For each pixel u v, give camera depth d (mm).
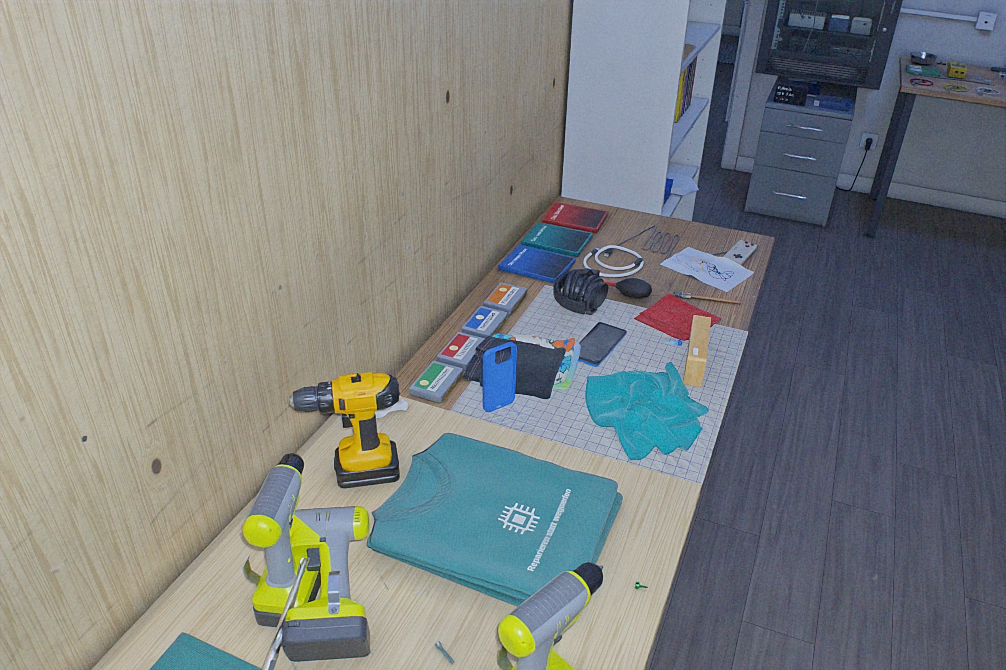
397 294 1666
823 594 2131
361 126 1381
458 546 1193
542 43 2107
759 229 4013
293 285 1305
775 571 2197
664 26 2162
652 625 1123
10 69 758
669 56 2199
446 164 1737
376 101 1407
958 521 2356
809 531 2322
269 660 1027
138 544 1097
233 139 1086
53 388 900
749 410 2794
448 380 1667
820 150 3848
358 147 1389
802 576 2183
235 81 1061
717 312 1944
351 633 1021
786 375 2971
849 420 2754
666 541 1254
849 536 2306
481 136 1878
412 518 1244
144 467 1073
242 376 1234
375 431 1315
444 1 1549
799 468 2548
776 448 2628
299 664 1062
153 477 1095
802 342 3159
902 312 3364
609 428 1573
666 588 1178
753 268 2136
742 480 2500
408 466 1390
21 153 792
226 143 1075
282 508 1030
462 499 1274
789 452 2612
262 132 1139
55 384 901
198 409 1153
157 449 1090
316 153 1276
